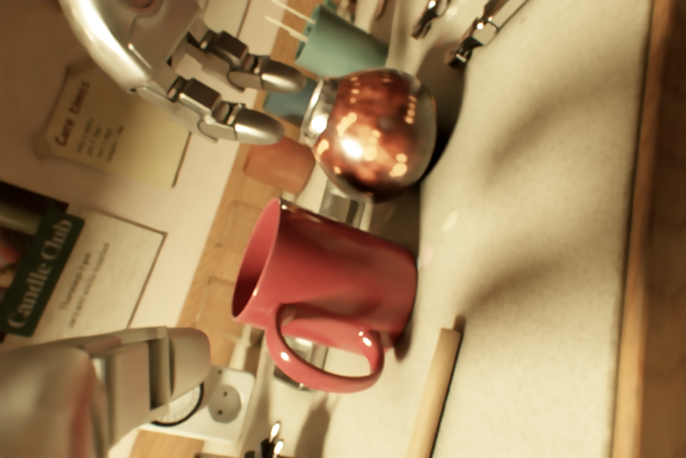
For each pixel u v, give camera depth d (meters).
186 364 0.151
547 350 0.189
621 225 0.179
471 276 0.247
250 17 0.805
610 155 0.194
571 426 0.169
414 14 0.471
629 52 0.204
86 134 0.668
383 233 0.362
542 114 0.241
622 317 0.169
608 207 0.186
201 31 0.355
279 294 0.259
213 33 0.366
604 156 0.196
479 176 0.272
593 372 0.169
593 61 0.221
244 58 0.363
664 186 0.177
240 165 0.739
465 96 0.319
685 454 0.160
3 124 0.633
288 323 0.267
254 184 0.744
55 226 0.636
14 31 0.655
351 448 0.299
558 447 0.171
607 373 0.164
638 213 0.175
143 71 0.305
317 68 0.497
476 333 0.229
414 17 0.468
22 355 0.074
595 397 0.165
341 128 0.293
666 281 0.169
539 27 0.270
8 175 0.627
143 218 0.686
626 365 0.160
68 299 0.630
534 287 0.206
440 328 0.256
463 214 0.273
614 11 0.221
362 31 0.497
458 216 0.277
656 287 0.167
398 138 0.288
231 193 0.726
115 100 0.690
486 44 0.314
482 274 0.240
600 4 0.231
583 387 0.170
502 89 0.282
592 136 0.206
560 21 0.254
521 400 0.192
